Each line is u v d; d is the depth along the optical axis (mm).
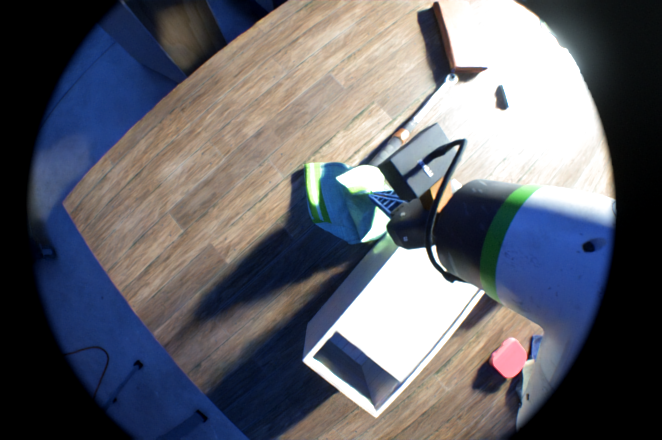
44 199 1336
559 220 141
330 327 377
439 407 511
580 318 118
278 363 518
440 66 563
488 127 553
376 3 574
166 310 525
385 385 398
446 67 563
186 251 534
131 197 542
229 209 540
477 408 510
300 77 560
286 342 521
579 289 119
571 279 124
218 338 522
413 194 235
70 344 1276
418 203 296
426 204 270
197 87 559
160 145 549
